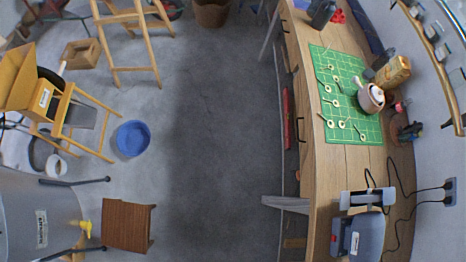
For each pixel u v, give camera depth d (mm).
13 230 384
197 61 1747
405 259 473
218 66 1738
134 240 1050
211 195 1408
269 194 1422
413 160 629
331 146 635
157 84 1662
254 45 1837
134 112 1577
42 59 1757
